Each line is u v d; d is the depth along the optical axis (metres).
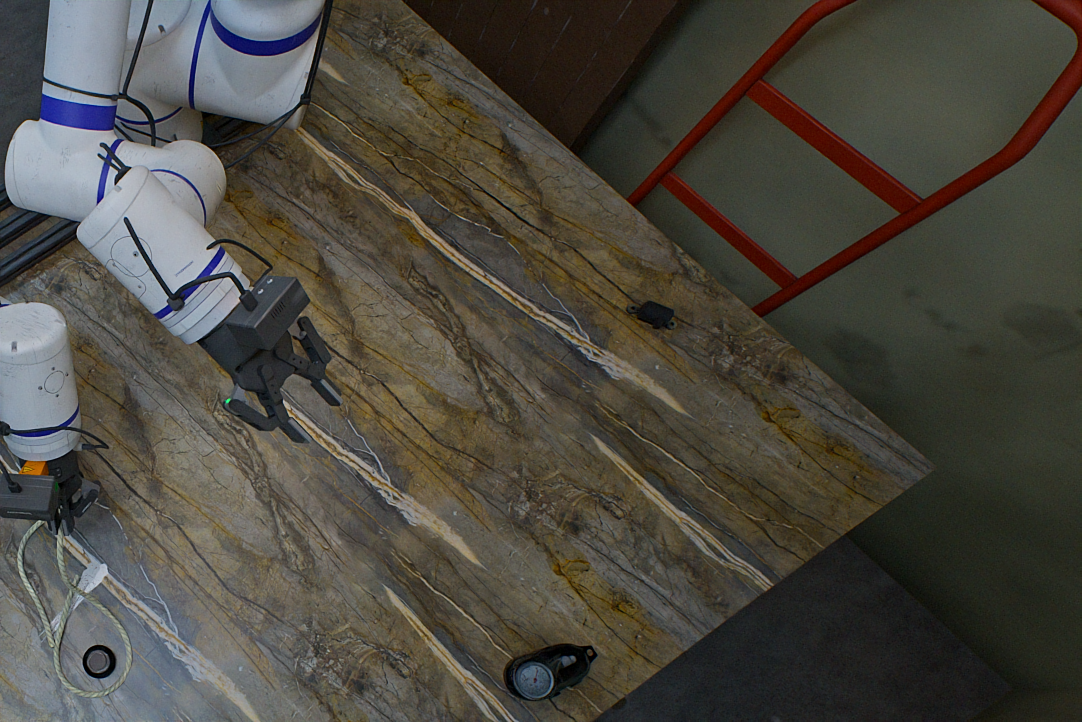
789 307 1.605
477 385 1.189
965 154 1.228
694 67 1.491
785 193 1.482
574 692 1.050
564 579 1.093
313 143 1.345
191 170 0.787
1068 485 1.376
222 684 1.101
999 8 1.105
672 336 1.179
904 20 1.198
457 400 1.185
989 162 1.018
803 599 1.784
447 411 1.182
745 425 1.129
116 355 1.267
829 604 1.776
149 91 1.140
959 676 1.710
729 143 1.517
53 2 0.753
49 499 0.847
